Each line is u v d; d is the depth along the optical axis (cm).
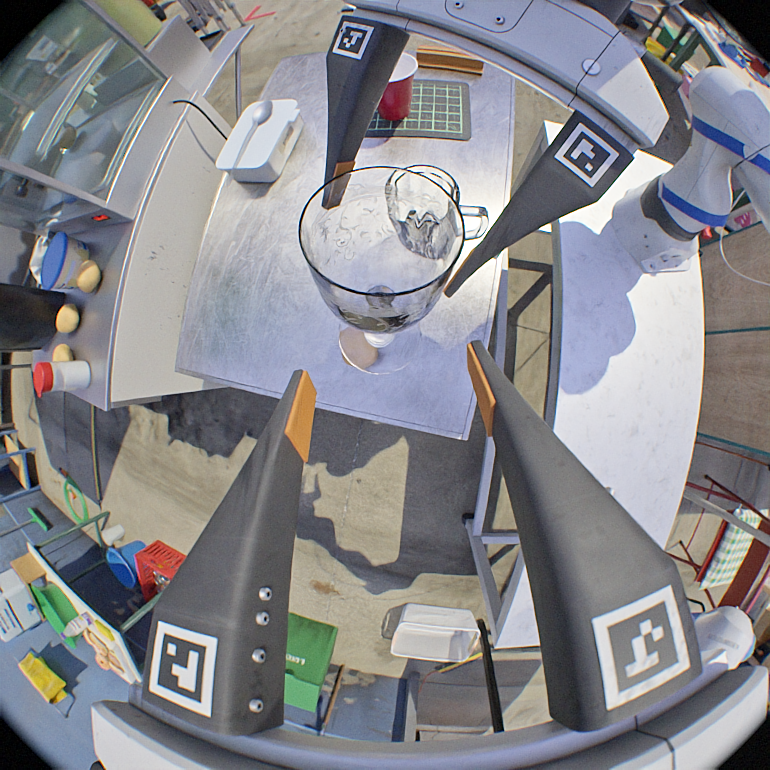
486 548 123.1
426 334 45.9
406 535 126.8
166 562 132.0
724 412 72.3
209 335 50.3
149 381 50.6
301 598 136.6
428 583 127.6
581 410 47.7
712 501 105.4
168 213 43.3
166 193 40.8
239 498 6.2
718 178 18.6
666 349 44.4
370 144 44.2
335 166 12.0
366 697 117.4
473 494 122.0
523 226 9.6
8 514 116.8
